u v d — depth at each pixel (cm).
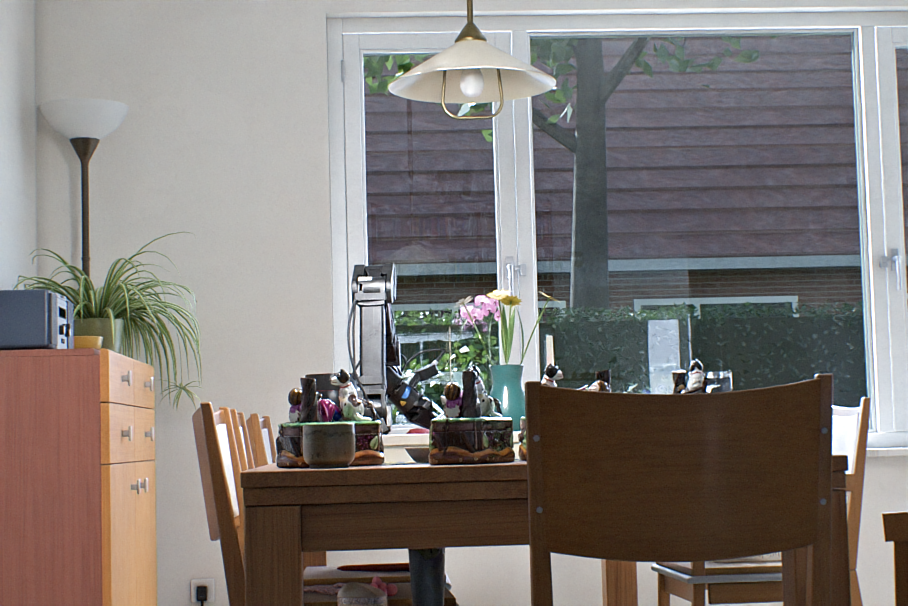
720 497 233.3
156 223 594.6
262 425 460.7
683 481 232.6
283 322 594.4
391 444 316.0
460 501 270.2
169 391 562.4
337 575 430.0
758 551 234.7
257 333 593.5
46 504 445.2
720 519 233.4
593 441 233.0
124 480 474.4
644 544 233.1
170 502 587.1
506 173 610.3
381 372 352.2
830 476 237.4
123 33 599.4
